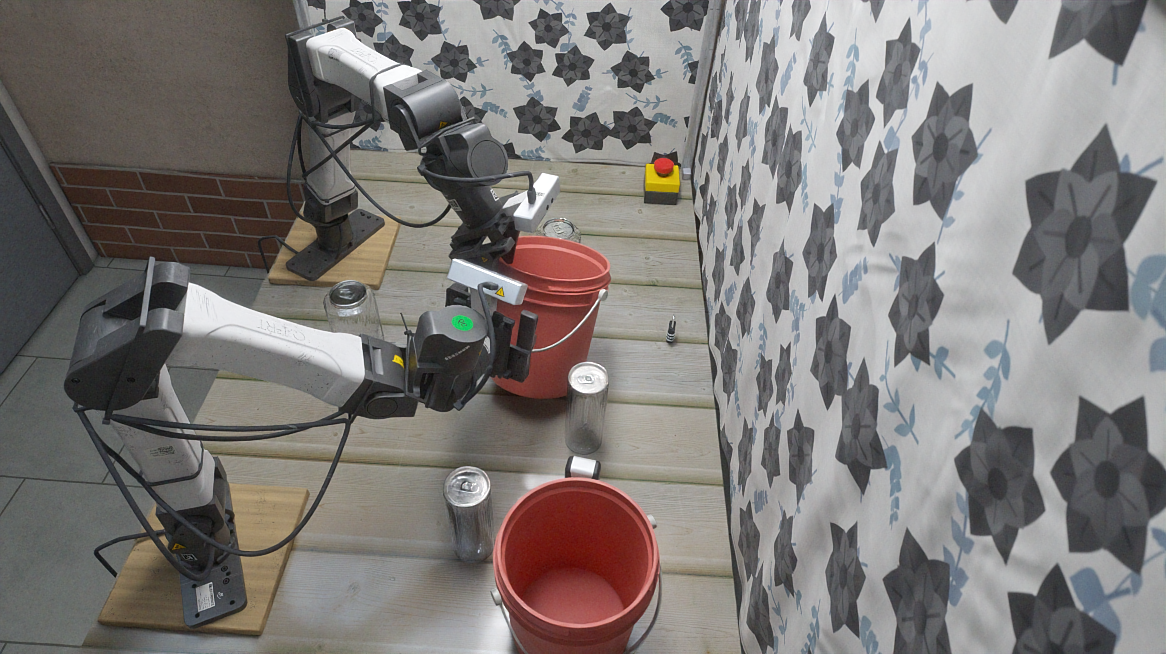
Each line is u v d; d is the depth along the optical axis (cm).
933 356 47.5
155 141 216.0
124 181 225.9
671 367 122.0
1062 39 36.1
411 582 94.8
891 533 51.6
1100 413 32.2
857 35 64.4
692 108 149.4
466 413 113.9
